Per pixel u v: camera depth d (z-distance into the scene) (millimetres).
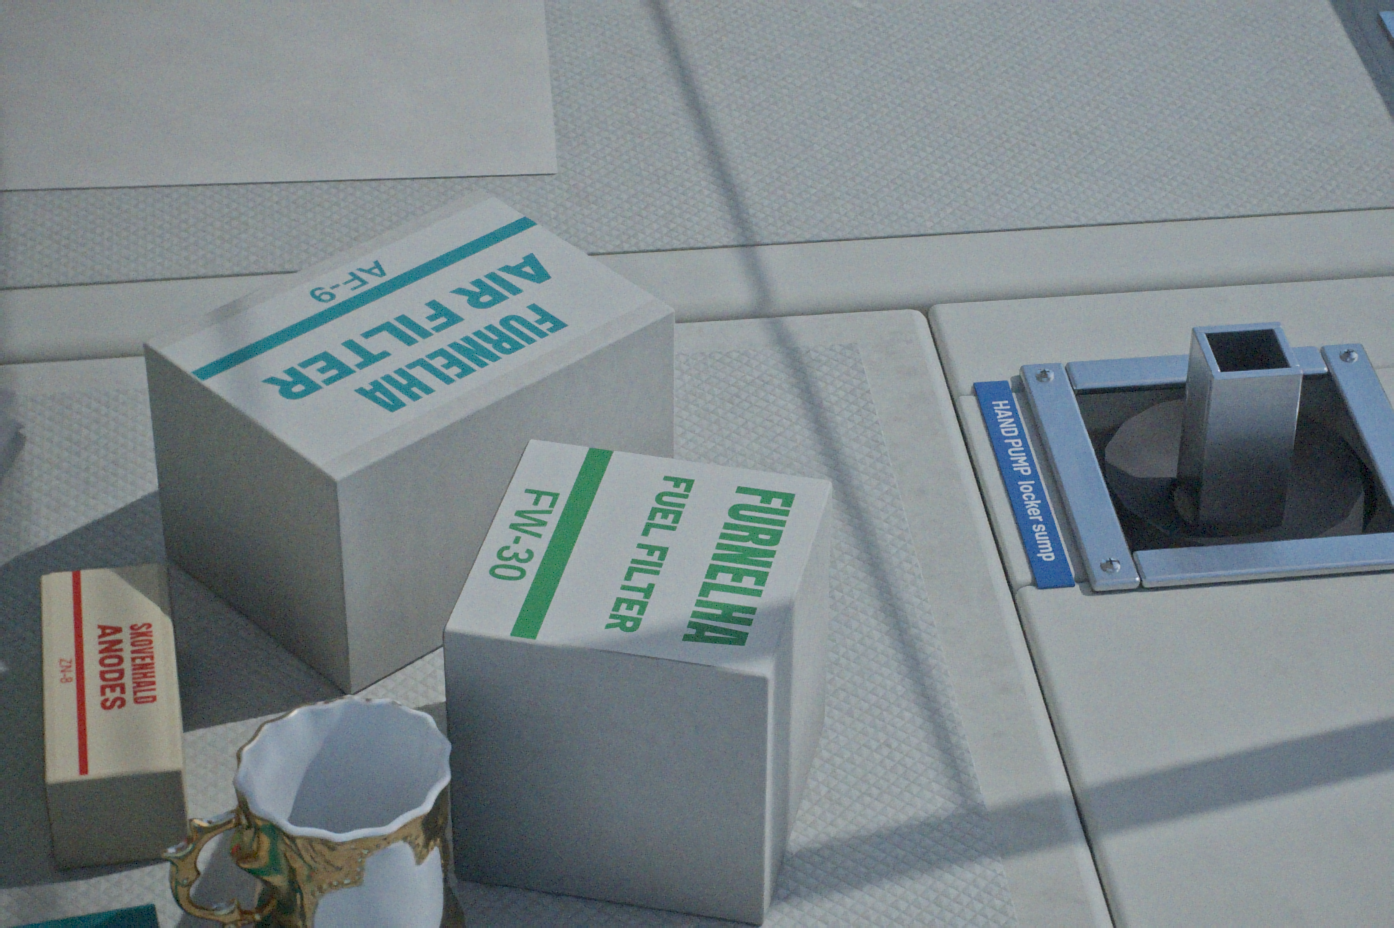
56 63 1436
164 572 1118
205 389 1112
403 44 1459
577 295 1160
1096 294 1333
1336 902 1070
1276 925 1061
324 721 1010
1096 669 1154
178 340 1131
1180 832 1092
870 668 1148
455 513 1122
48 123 1398
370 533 1097
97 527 1193
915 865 1074
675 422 1254
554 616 1010
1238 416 1213
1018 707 1137
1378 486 1264
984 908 1060
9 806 1080
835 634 1161
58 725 1056
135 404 1250
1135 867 1079
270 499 1110
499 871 1056
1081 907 1064
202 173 1373
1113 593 1187
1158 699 1143
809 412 1261
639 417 1168
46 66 1434
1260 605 1185
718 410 1260
